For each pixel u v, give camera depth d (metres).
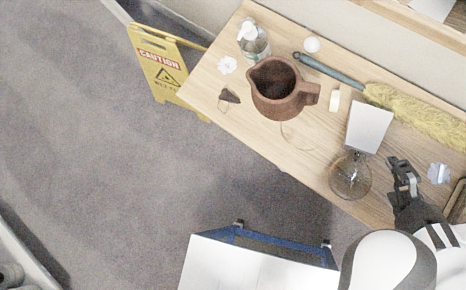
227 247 0.933
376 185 0.830
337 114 0.919
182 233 1.622
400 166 0.597
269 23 1.065
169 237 1.627
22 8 2.409
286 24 1.052
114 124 1.918
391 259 0.369
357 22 0.863
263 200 1.601
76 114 1.994
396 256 0.370
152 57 1.515
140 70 2.011
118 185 1.781
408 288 0.345
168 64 1.495
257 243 1.534
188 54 1.982
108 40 2.140
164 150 1.800
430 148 0.832
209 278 0.911
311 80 0.970
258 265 0.898
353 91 0.932
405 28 0.755
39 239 1.756
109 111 1.955
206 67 1.057
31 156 1.954
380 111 0.811
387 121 0.801
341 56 0.976
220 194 1.655
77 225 1.744
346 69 0.959
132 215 1.705
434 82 0.864
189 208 1.660
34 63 2.202
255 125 0.957
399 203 0.571
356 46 0.974
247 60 0.991
